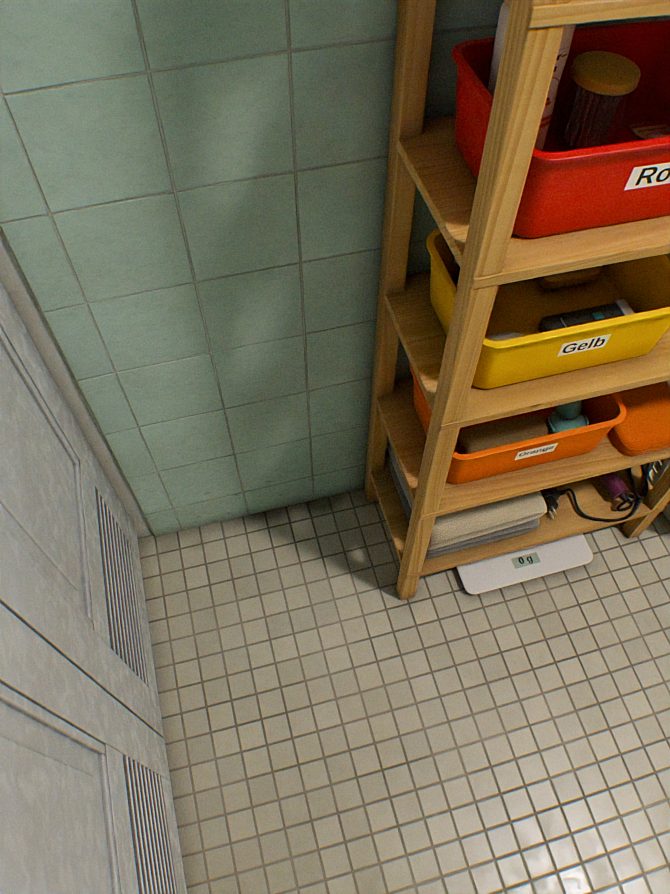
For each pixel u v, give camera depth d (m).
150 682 1.254
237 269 0.963
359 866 1.191
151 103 0.734
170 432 1.233
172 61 0.703
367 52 0.751
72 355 1.013
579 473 1.165
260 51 0.719
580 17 0.478
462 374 0.820
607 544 1.530
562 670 1.379
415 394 1.195
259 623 1.431
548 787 1.261
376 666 1.384
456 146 0.792
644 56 0.785
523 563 1.479
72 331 0.974
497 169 0.579
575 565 1.477
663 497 1.371
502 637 1.416
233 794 1.254
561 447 1.128
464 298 0.719
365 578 1.486
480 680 1.369
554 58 0.504
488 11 0.745
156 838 1.015
